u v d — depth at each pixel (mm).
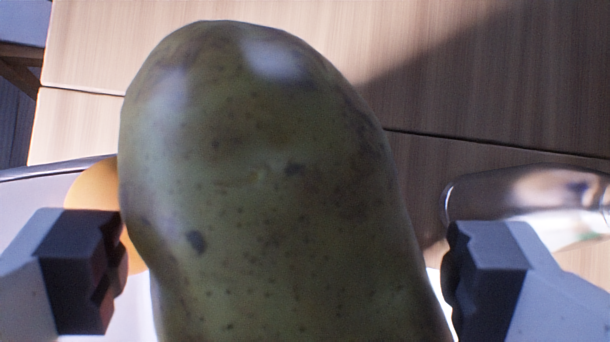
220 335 84
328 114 92
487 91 548
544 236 365
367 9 537
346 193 89
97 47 499
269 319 83
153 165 87
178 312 88
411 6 544
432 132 537
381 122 531
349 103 98
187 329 87
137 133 90
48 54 493
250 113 87
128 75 501
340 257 87
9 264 81
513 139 548
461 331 93
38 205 227
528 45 558
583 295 80
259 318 83
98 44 500
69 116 492
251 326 83
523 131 550
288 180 86
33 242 87
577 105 560
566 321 81
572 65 563
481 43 551
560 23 565
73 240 88
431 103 539
